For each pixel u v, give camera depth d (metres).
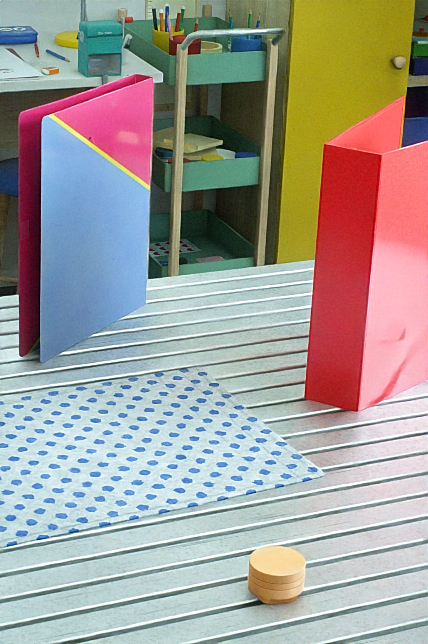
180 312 2.139
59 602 1.472
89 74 3.803
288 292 2.214
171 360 1.984
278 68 4.136
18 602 1.469
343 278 1.821
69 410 1.837
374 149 1.928
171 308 2.141
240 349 2.026
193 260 4.397
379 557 1.573
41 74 3.783
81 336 2.022
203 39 4.367
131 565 1.537
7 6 4.162
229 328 2.087
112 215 2.019
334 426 1.836
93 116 1.926
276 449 1.771
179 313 2.126
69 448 1.750
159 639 1.425
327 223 1.807
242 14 4.303
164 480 1.693
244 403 1.881
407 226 1.828
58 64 3.903
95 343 2.022
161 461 1.732
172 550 1.567
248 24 4.071
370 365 1.861
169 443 1.772
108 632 1.435
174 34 4.047
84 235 1.972
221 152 4.303
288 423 1.837
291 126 4.146
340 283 1.825
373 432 1.826
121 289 2.083
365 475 1.729
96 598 1.481
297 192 4.230
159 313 2.126
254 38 4.022
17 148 4.325
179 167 4.014
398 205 1.802
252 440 1.789
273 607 1.481
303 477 1.714
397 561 1.567
